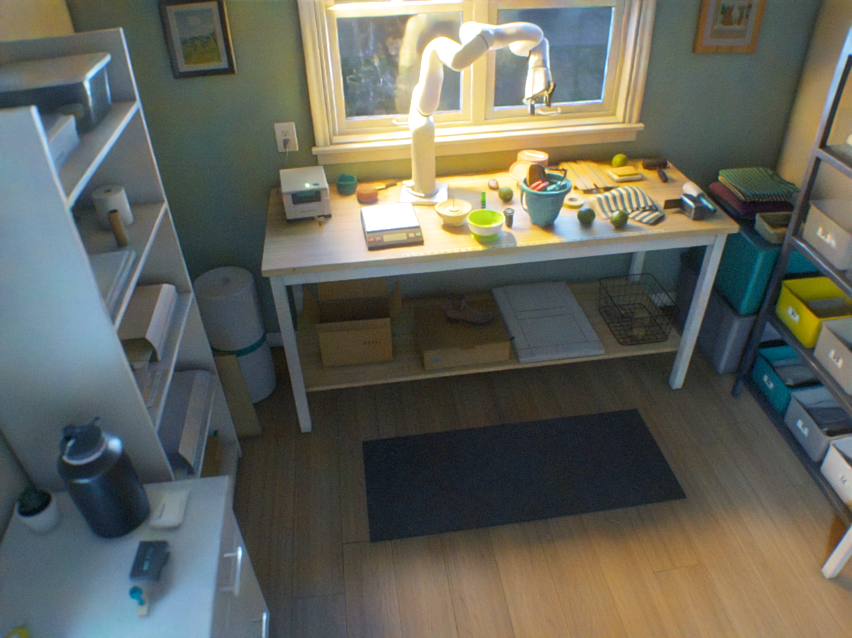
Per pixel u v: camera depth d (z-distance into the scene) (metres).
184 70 2.407
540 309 3.052
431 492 2.498
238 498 2.505
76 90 1.712
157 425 1.663
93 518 1.431
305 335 2.979
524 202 2.584
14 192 1.199
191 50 2.368
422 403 2.904
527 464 2.598
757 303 2.755
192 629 1.316
